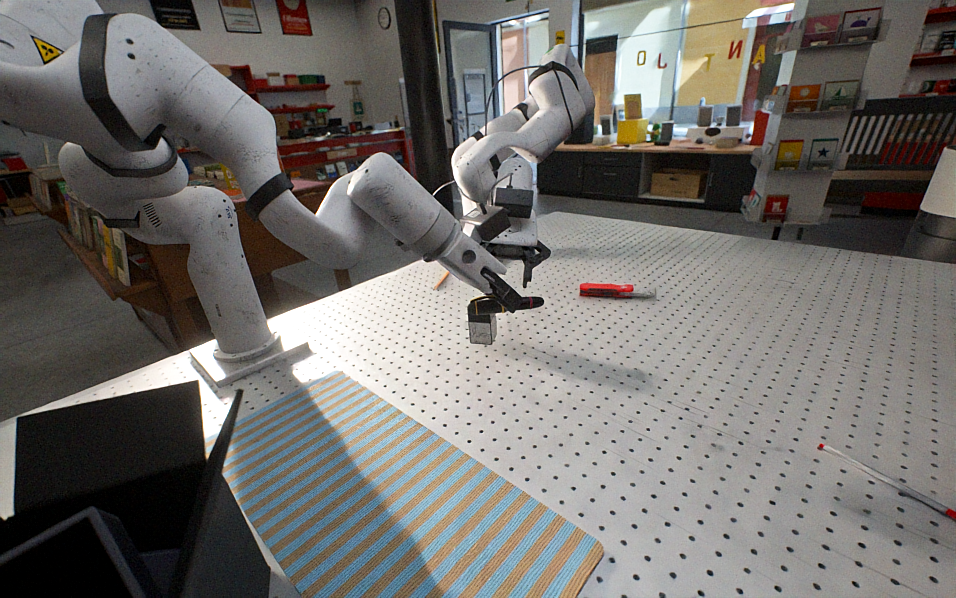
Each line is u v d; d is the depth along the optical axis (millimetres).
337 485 528
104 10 5376
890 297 863
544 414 623
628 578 406
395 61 7548
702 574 404
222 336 782
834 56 2108
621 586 400
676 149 4306
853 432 549
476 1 6038
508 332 848
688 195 4472
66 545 298
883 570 396
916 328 754
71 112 386
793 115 2270
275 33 6869
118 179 594
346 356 810
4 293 3626
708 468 514
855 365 673
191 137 464
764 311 849
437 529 463
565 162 5184
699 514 460
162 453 356
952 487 467
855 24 2016
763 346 739
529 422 610
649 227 1410
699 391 644
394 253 3835
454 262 576
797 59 2164
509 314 918
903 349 701
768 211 2487
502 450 565
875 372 654
